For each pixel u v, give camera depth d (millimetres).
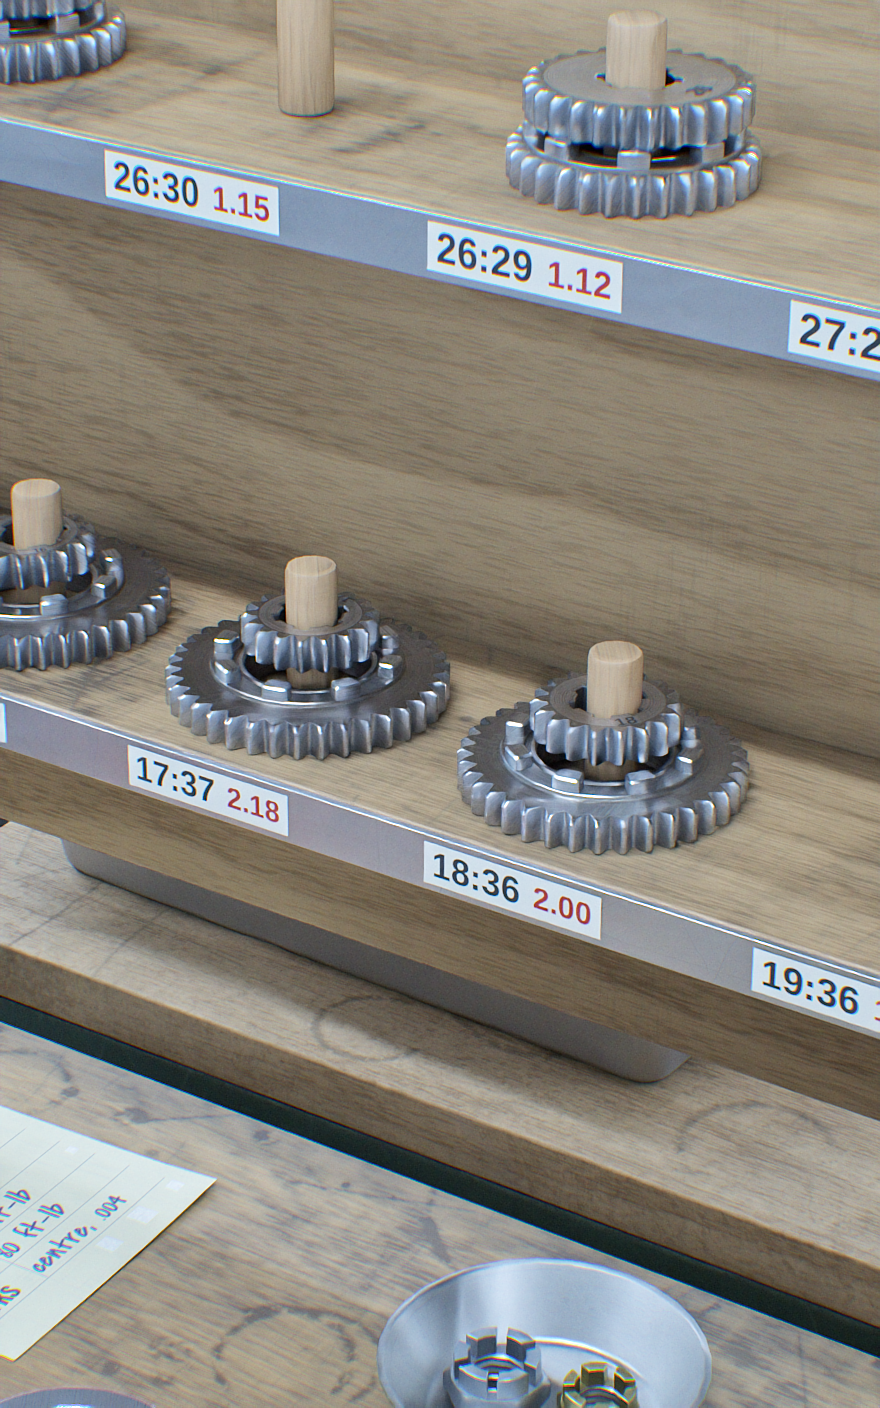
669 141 1049
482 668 1272
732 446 1193
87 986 1607
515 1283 1347
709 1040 1304
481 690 1256
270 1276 1386
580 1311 1345
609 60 1069
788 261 1019
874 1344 1422
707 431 1197
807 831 1162
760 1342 1349
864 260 1020
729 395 1186
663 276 1020
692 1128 1494
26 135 1138
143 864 1440
